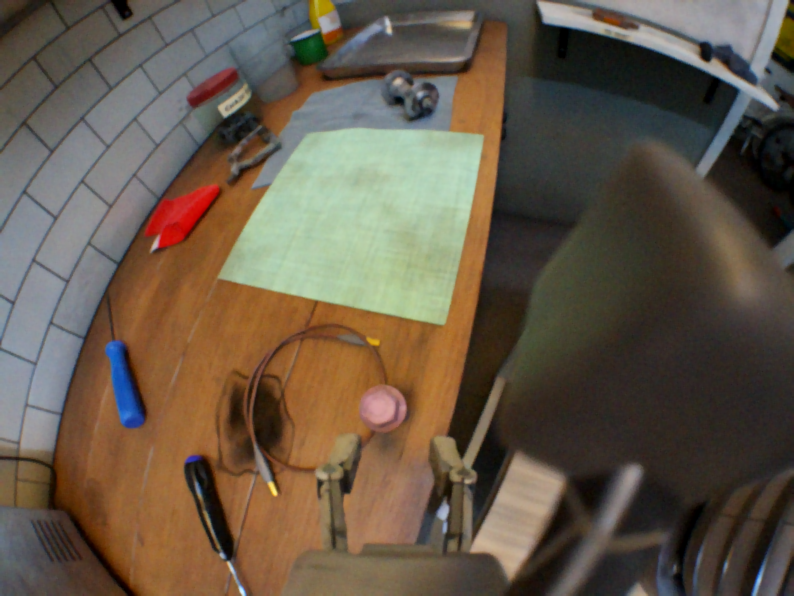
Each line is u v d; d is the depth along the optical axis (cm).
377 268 28.9
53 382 27.7
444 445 13.9
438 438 14.7
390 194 32.9
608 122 76.8
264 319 29.0
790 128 67.8
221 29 41.9
